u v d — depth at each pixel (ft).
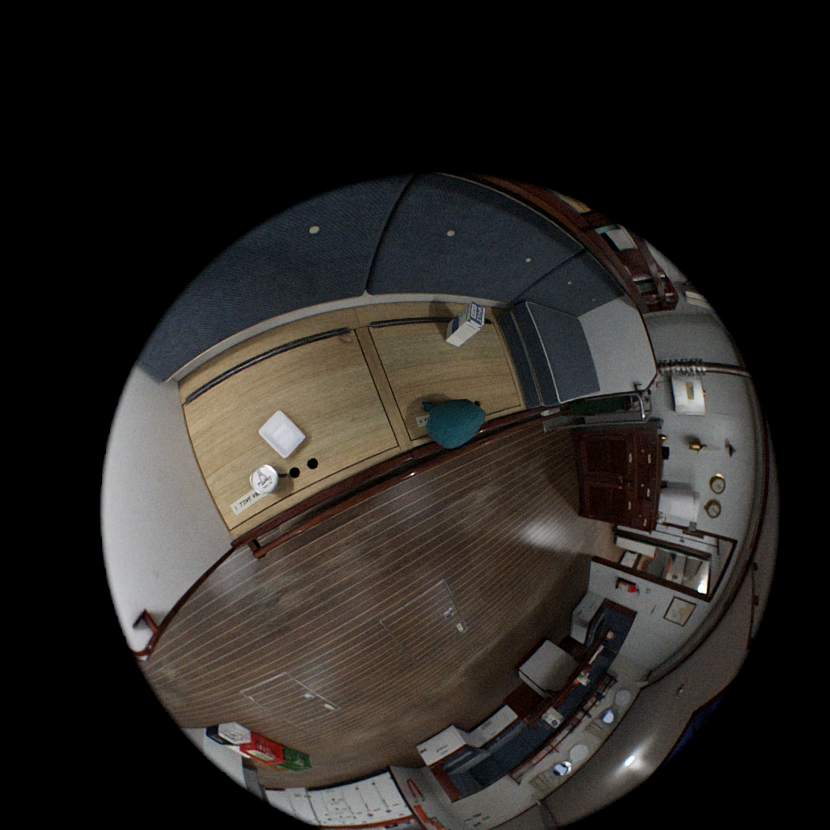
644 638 6.753
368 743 4.214
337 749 3.664
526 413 2.926
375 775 4.549
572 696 7.722
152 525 0.501
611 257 0.544
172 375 0.578
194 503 1.023
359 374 1.801
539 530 5.737
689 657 3.293
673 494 3.756
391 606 3.790
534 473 5.161
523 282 1.550
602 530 8.953
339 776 3.872
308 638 3.040
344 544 3.165
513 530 5.119
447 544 4.169
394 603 3.812
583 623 8.383
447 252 0.976
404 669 4.263
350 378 1.768
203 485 1.211
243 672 2.347
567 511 6.458
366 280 1.089
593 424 4.018
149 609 0.293
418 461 3.296
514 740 6.708
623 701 5.800
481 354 2.438
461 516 4.213
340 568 3.190
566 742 5.591
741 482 1.890
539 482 5.336
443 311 2.039
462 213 0.516
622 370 2.593
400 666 4.185
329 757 3.546
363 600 3.483
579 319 2.636
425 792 4.433
